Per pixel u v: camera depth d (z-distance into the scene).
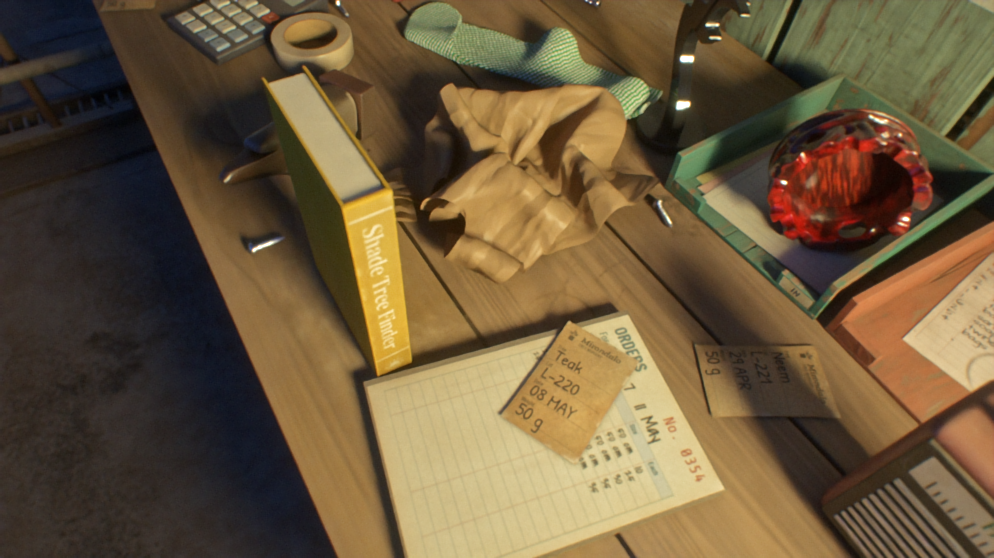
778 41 0.728
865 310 0.494
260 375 0.457
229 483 1.153
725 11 0.513
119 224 1.513
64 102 1.710
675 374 0.471
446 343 0.479
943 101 0.589
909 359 0.482
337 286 0.447
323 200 0.349
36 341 1.313
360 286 0.361
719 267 0.535
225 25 0.692
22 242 1.468
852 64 0.649
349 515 0.400
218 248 0.525
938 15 0.563
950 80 0.576
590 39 0.735
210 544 1.089
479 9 0.763
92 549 1.077
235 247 0.527
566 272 0.525
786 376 0.469
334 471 0.417
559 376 0.448
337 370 0.462
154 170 1.626
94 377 1.269
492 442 0.421
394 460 0.410
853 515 0.374
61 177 1.588
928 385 0.469
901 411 0.460
